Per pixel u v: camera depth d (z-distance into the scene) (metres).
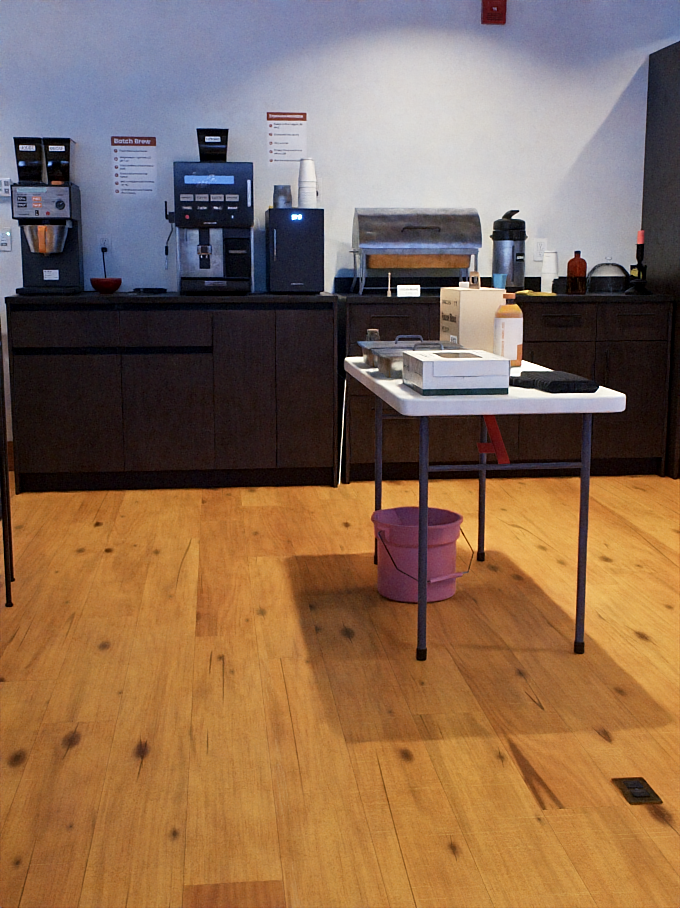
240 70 5.781
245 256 5.443
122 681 3.063
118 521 4.872
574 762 2.578
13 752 2.632
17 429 5.353
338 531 4.696
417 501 5.257
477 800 2.400
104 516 4.964
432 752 2.629
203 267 5.516
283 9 5.754
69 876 2.112
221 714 2.844
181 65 5.747
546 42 5.917
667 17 5.961
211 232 5.504
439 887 2.074
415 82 5.881
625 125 6.032
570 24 5.915
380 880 2.096
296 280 5.531
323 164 5.902
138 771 2.535
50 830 2.279
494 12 5.821
